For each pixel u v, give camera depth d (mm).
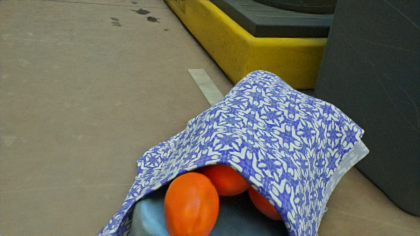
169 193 279
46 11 1135
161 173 362
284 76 849
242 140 306
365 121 608
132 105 711
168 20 1266
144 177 508
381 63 567
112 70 838
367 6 585
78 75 789
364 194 579
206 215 260
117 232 349
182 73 885
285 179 301
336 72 664
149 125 657
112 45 976
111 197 489
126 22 1171
